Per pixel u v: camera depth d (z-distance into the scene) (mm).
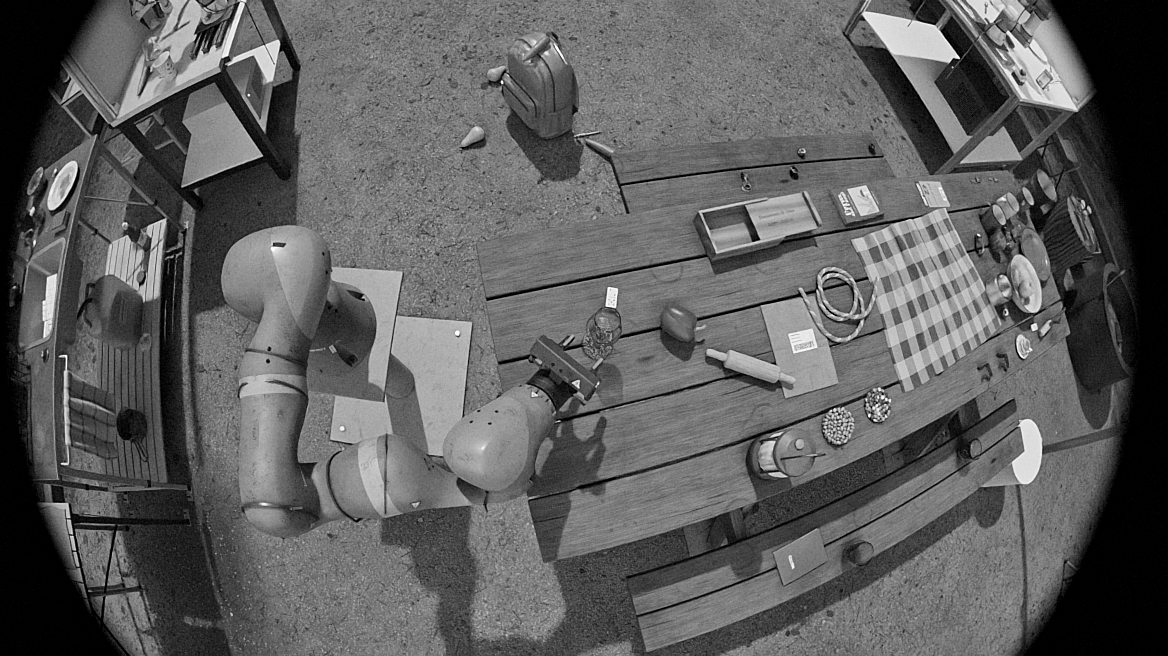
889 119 2511
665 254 1270
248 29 2481
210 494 1645
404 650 1536
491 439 755
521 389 867
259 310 819
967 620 1602
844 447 1138
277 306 789
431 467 812
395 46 2416
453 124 2252
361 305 1173
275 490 678
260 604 1519
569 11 2561
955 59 2132
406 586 1625
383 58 2383
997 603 1620
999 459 1448
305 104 2269
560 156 2223
